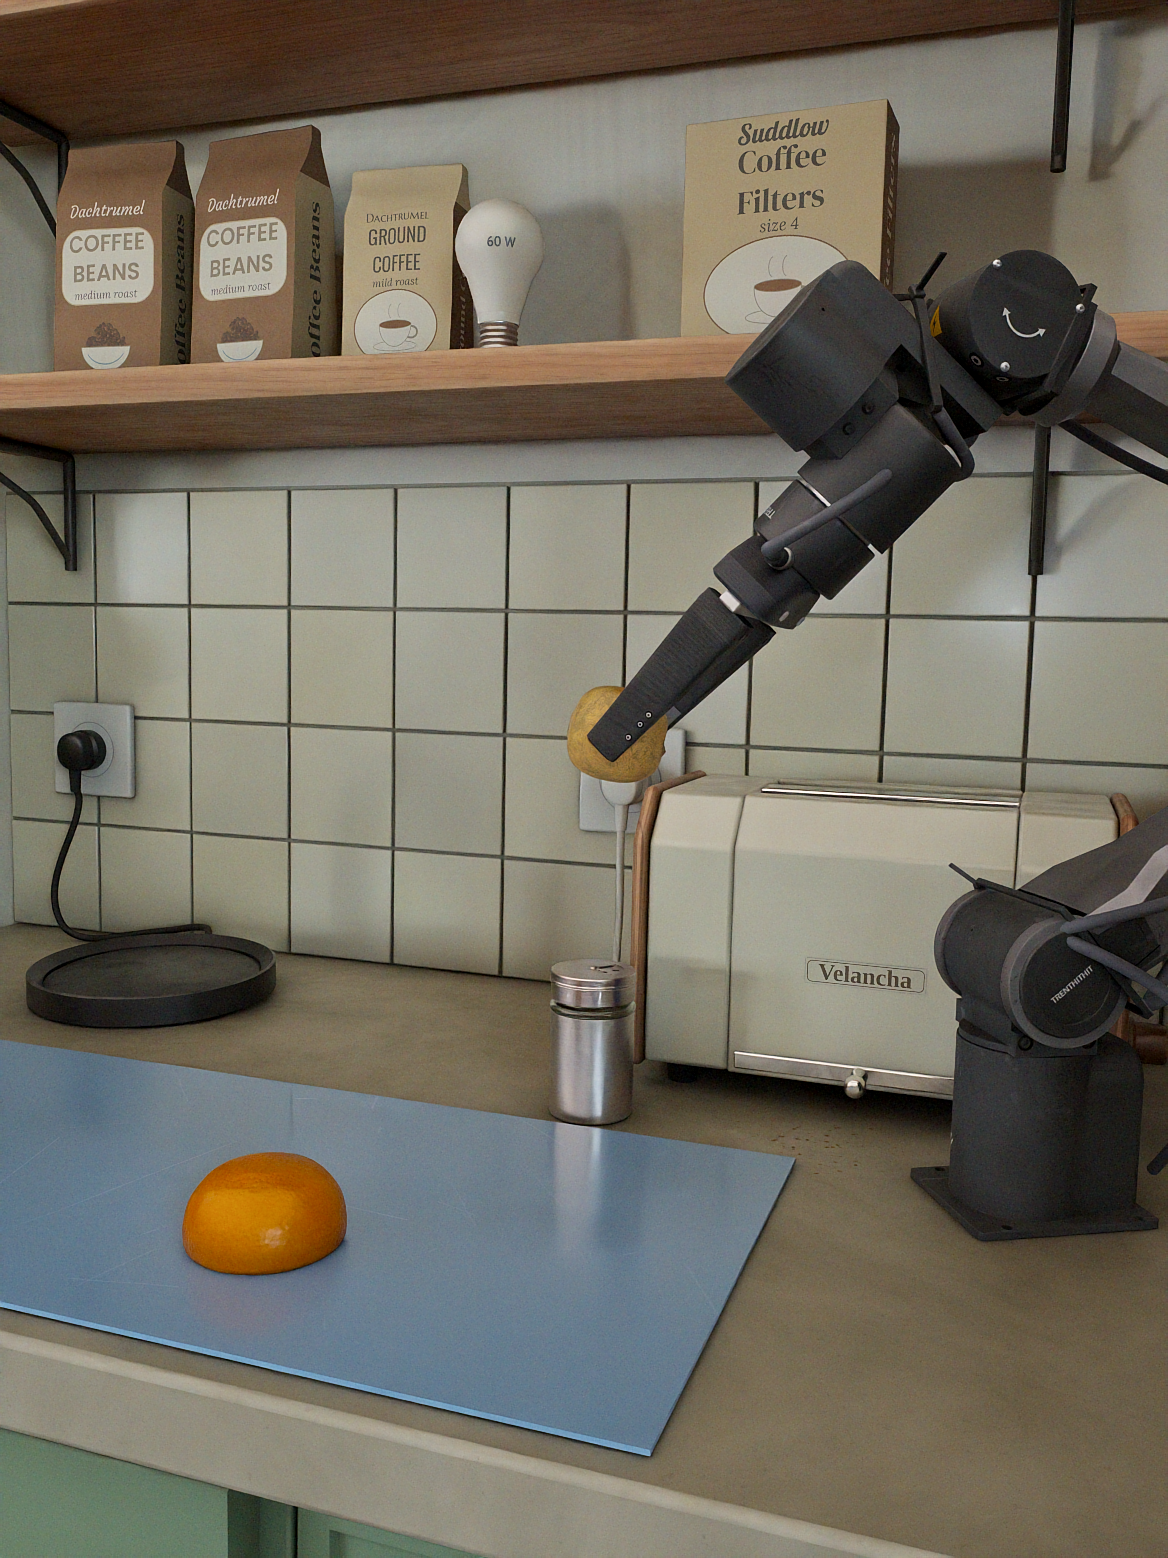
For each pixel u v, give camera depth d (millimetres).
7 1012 954
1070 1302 563
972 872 749
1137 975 606
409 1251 589
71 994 923
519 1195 652
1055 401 607
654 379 795
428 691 1082
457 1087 816
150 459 1178
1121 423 638
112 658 1181
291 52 971
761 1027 798
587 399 859
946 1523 419
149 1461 498
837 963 778
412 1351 507
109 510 1169
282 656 1124
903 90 944
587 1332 524
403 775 1097
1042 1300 565
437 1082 825
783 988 791
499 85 1020
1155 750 906
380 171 966
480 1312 537
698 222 889
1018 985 608
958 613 940
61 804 1215
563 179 1031
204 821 1165
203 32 942
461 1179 669
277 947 1152
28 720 1218
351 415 942
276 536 1116
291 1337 515
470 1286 559
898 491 591
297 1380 491
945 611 943
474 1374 492
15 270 1207
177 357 1042
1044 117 915
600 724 635
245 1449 483
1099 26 899
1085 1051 627
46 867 1226
